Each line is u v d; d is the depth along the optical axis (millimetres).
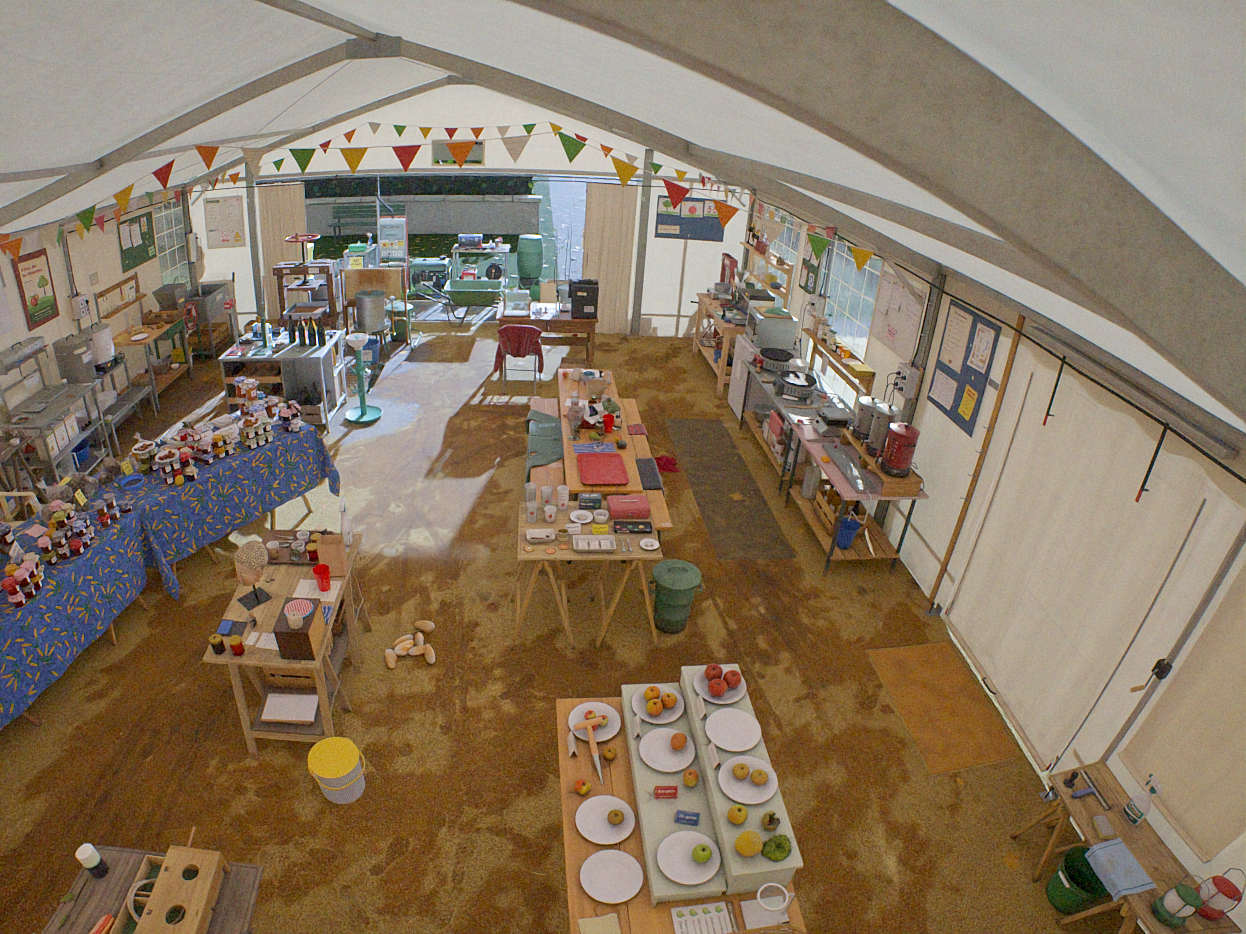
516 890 2782
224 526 4527
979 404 4271
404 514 5447
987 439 4170
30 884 2366
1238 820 2136
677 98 1743
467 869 2853
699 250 9398
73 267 5773
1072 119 474
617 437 5074
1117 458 3014
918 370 4970
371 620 4319
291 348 6381
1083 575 3247
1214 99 306
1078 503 3320
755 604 4757
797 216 7207
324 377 6714
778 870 2024
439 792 3227
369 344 8384
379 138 8175
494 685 3930
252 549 3147
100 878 1829
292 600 3047
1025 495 3802
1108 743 2893
